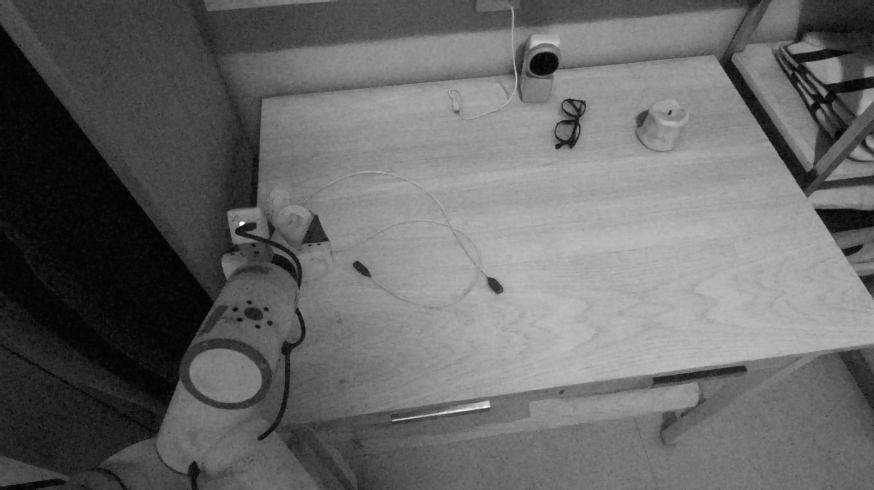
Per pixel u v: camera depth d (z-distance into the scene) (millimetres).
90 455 1179
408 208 975
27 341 733
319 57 1075
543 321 855
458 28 1064
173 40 832
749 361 826
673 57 1205
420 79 1156
